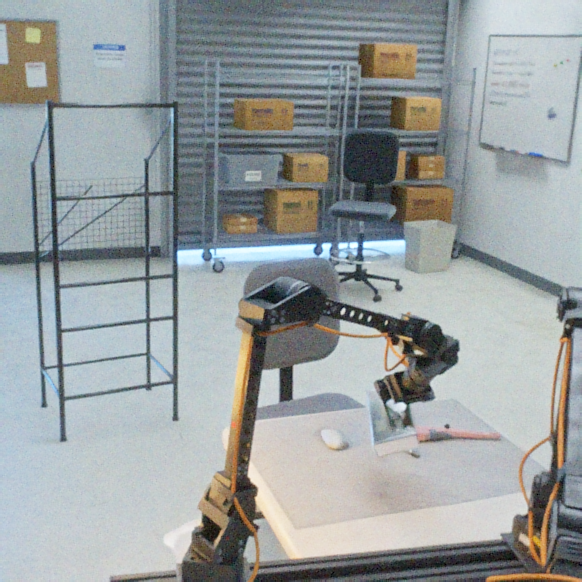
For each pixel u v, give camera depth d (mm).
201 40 6637
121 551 2976
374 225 7630
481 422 2376
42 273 6431
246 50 6785
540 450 3860
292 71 6969
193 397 4290
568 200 6144
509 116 6746
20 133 6414
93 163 6663
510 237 6855
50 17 6263
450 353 1826
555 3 6147
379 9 7077
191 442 3807
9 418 3976
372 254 7424
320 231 7458
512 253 6842
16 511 3201
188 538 2715
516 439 3961
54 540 3026
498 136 6906
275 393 4379
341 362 4846
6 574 2825
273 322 1437
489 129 7023
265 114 6456
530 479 2067
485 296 6273
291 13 6824
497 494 1991
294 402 3154
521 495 1992
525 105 6539
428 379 1804
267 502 1921
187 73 6675
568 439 1305
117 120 6635
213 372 4626
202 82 6731
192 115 6784
